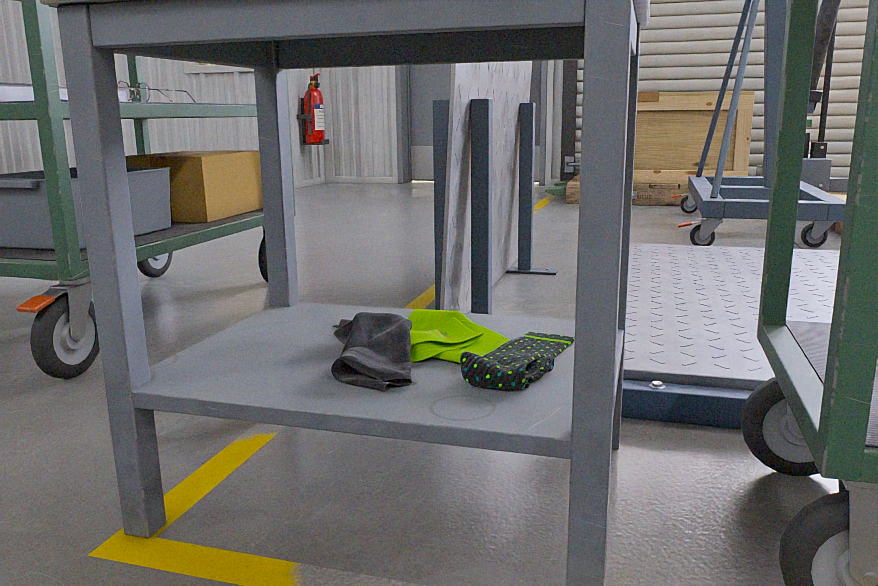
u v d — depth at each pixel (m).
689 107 3.610
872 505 0.606
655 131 3.698
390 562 0.769
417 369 0.831
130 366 0.771
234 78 4.814
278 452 1.026
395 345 0.859
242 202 1.902
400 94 4.972
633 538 0.807
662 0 4.340
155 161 1.740
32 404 1.211
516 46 0.940
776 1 2.675
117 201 0.739
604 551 0.661
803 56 0.845
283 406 0.729
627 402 1.120
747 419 0.934
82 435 1.089
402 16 0.603
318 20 0.624
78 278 1.281
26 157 5.448
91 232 0.739
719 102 3.110
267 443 1.055
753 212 2.408
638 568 0.753
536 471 0.962
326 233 2.966
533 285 2.014
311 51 1.020
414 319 0.989
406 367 0.809
